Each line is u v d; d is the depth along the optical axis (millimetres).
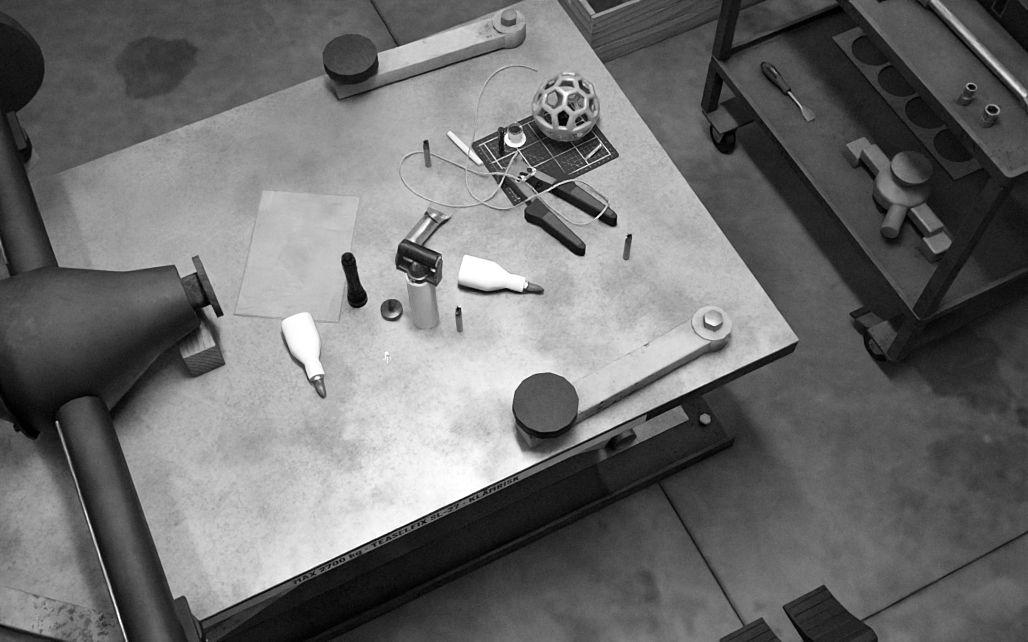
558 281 2044
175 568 1789
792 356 2717
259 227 2110
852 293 2803
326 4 3322
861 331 2749
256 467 1872
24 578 1784
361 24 3280
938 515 2513
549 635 2394
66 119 3119
